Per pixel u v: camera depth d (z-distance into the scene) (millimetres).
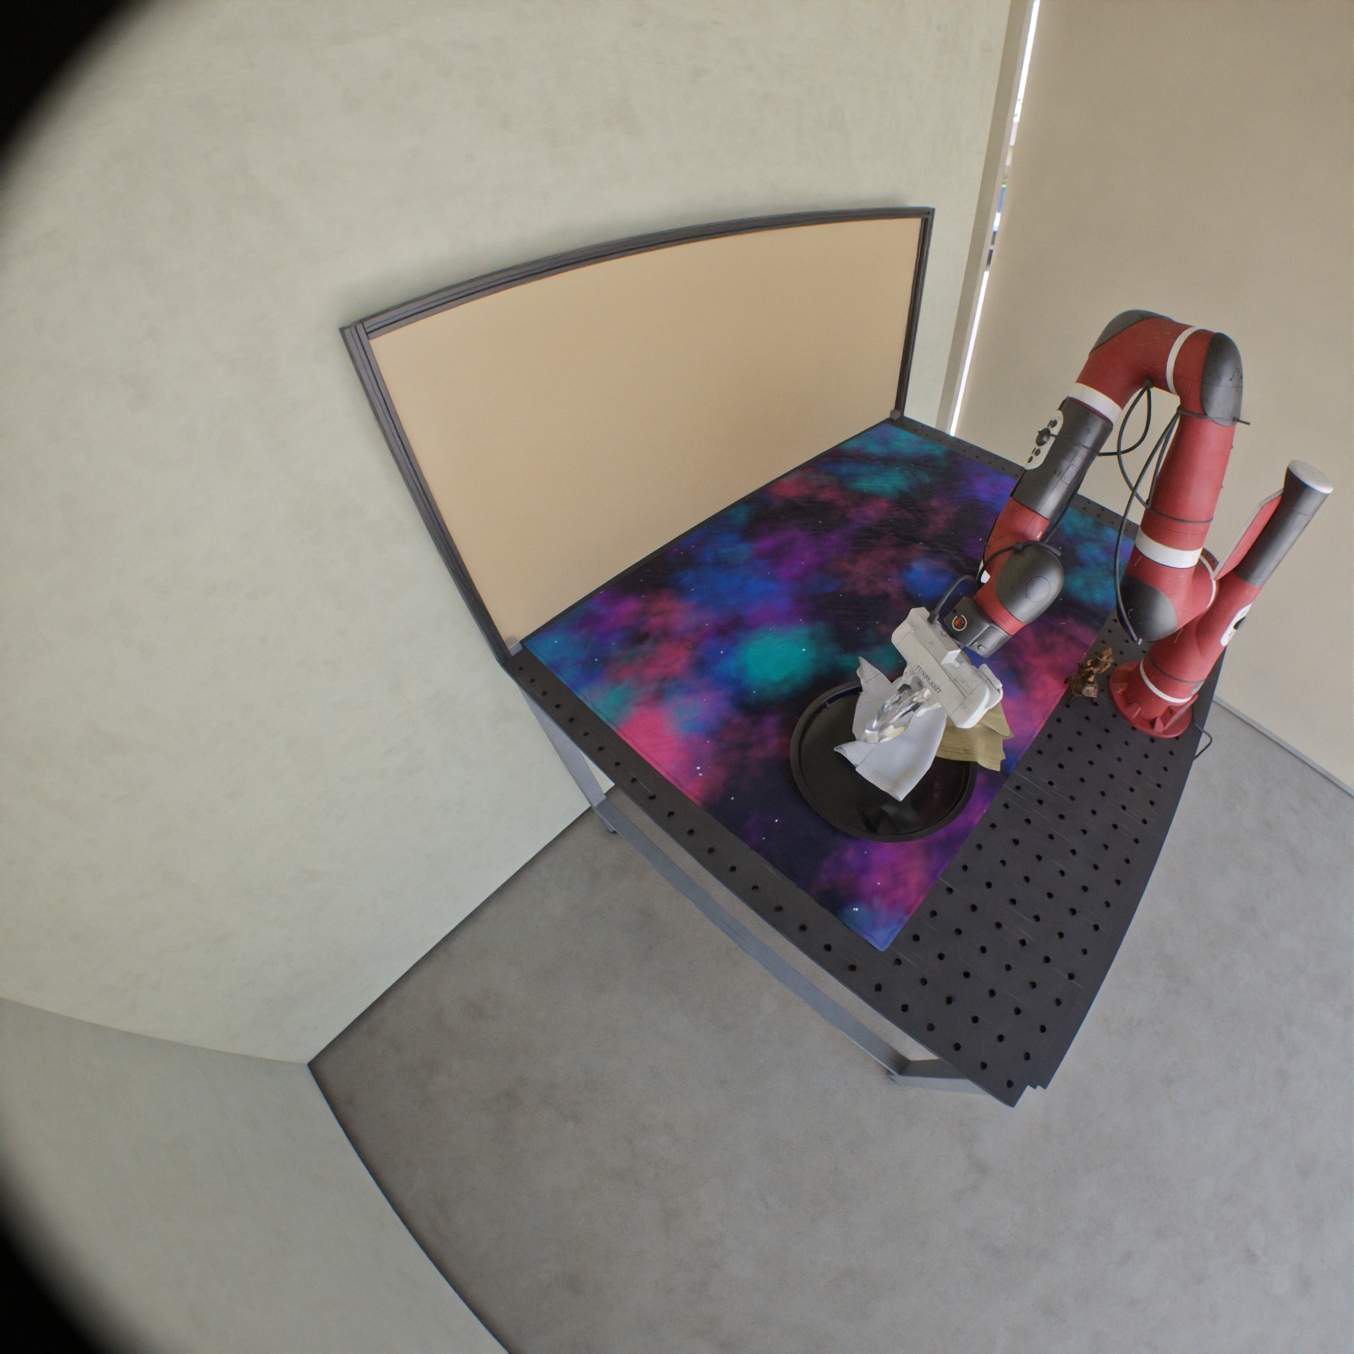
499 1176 1160
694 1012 1520
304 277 521
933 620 754
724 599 1269
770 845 918
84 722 508
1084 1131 1312
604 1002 1514
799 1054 1462
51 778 475
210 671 681
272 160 390
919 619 763
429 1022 1401
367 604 897
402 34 393
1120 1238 1103
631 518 1245
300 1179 840
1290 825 1954
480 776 1387
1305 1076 1338
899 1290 1052
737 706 1088
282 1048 1124
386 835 1193
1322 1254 956
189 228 362
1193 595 827
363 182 501
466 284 642
